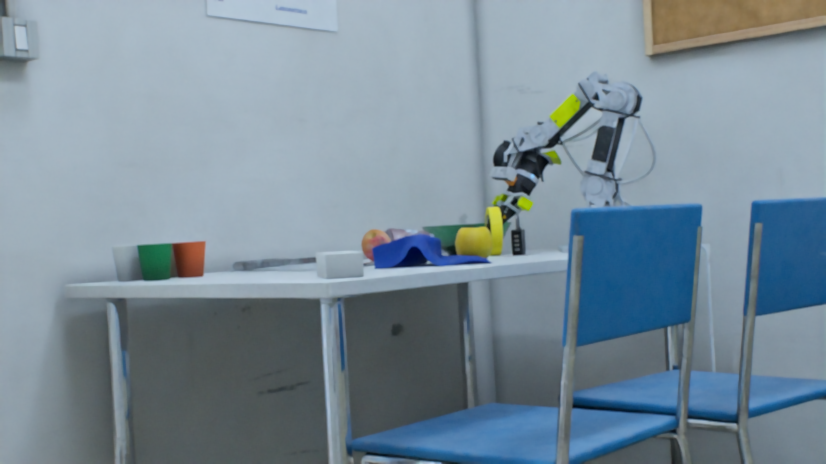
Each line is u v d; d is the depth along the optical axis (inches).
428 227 108.64
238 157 100.16
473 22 125.40
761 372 104.65
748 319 74.71
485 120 125.28
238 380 99.30
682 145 109.04
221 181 98.67
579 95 99.13
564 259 84.16
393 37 115.65
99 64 90.11
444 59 121.50
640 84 111.86
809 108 100.50
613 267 64.97
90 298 88.77
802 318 101.78
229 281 74.75
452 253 109.63
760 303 75.33
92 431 88.52
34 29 84.15
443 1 121.71
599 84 98.22
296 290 68.19
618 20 113.24
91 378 88.60
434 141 119.83
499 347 125.38
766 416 104.53
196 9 97.35
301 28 106.28
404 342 115.29
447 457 67.88
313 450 105.56
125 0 92.12
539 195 120.75
